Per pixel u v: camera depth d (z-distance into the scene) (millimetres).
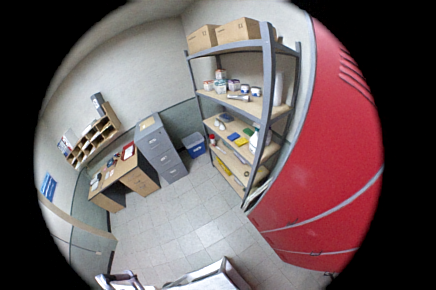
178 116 1821
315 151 213
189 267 925
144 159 1690
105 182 1156
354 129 71
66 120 556
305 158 259
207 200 1565
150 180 1548
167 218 1449
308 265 266
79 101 622
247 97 595
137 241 1185
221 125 1052
